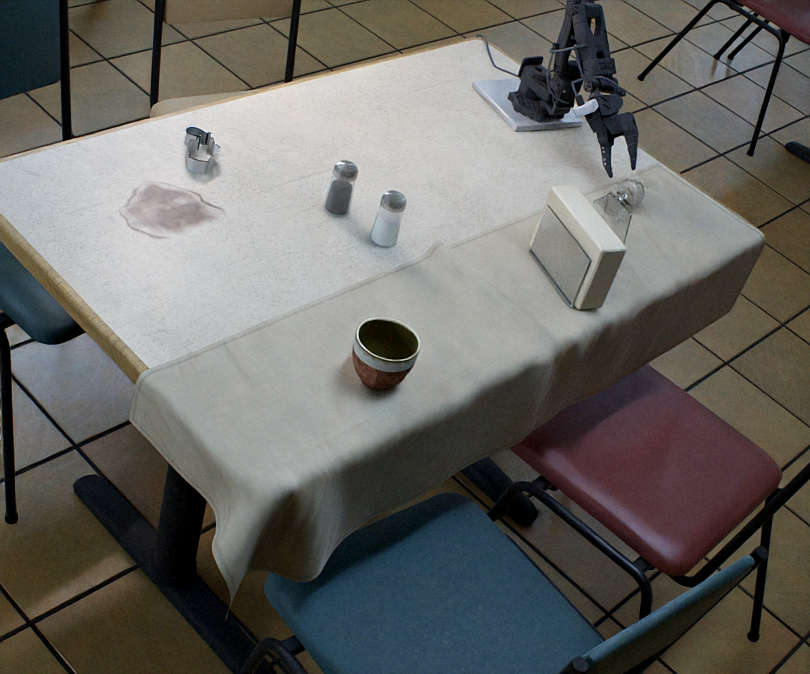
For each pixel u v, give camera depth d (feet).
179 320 5.645
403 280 6.266
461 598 6.136
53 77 7.724
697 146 13.492
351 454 5.279
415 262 6.403
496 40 14.222
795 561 9.028
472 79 8.051
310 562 5.392
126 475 8.118
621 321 6.526
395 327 5.635
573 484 6.950
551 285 6.544
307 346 5.721
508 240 6.758
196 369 5.432
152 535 7.620
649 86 14.310
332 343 5.779
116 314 5.572
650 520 6.855
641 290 6.675
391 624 5.912
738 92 14.812
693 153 13.346
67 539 7.617
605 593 8.361
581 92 13.761
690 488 7.141
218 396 5.342
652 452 7.305
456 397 5.705
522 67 7.787
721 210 7.575
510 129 7.679
